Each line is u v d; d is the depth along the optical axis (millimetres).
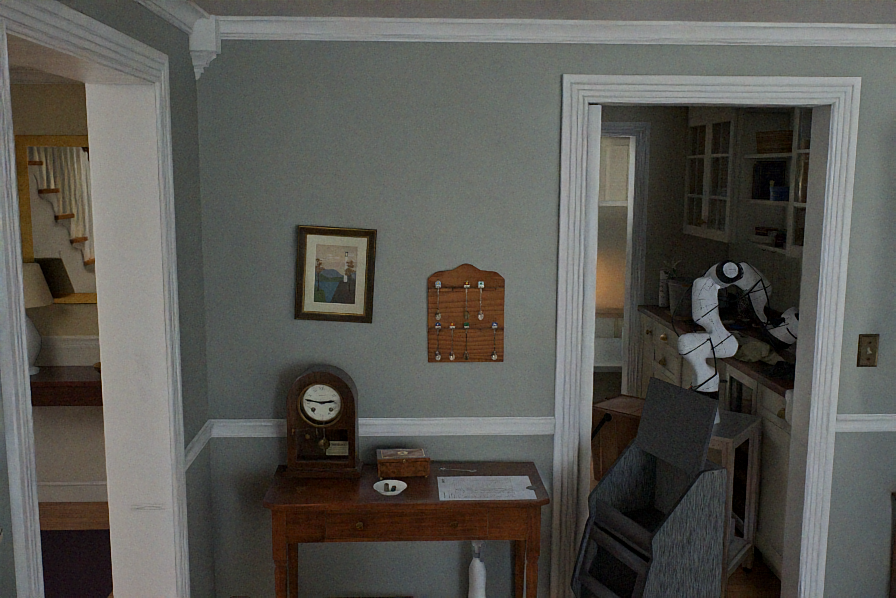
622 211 6849
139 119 2415
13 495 1523
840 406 3158
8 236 1489
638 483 2874
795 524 3277
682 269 5850
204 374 2998
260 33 2863
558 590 3205
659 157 5731
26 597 1552
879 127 3013
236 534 3128
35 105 4412
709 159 5280
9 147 1506
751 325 5083
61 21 1717
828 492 3185
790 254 4172
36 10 1601
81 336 4585
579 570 2832
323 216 2973
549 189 2994
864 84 2989
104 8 2008
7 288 1475
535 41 2913
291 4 2601
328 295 3001
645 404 2829
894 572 3204
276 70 2895
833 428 3150
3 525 1499
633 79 2933
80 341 4589
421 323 3044
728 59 2956
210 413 3058
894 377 3151
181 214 2694
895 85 2994
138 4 2264
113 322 2496
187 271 2767
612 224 6863
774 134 4552
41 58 1861
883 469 3202
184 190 2731
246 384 3048
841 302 3081
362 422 3065
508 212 3000
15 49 1723
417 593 3193
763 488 3873
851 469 3196
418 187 2973
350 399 2887
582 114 2955
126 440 2549
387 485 2802
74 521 4453
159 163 2441
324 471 2923
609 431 4963
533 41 2912
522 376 3088
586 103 2945
